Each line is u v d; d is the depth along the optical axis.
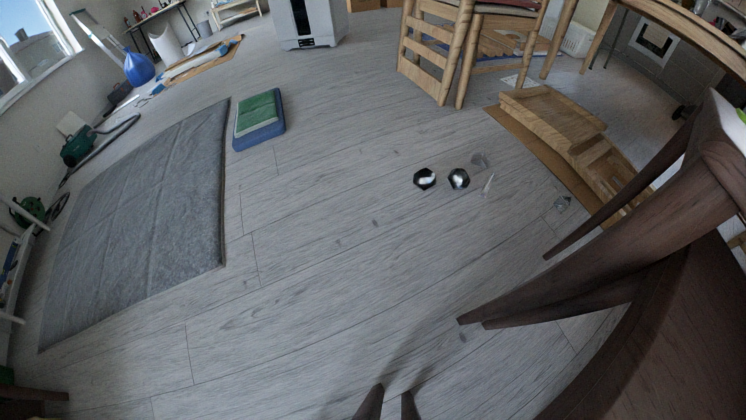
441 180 0.736
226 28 2.829
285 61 1.389
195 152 0.861
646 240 0.085
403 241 0.620
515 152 0.816
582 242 0.598
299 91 1.098
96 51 1.260
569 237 0.468
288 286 0.547
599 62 1.724
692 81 1.218
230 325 0.479
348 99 1.022
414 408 0.281
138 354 0.385
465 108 0.975
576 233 0.444
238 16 2.740
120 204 0.701
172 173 0.793
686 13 0.319
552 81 1.232
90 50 1.151
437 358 0.454
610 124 0.994
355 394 0.410
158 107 1.253
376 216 0.664
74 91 1.009
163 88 1.469
